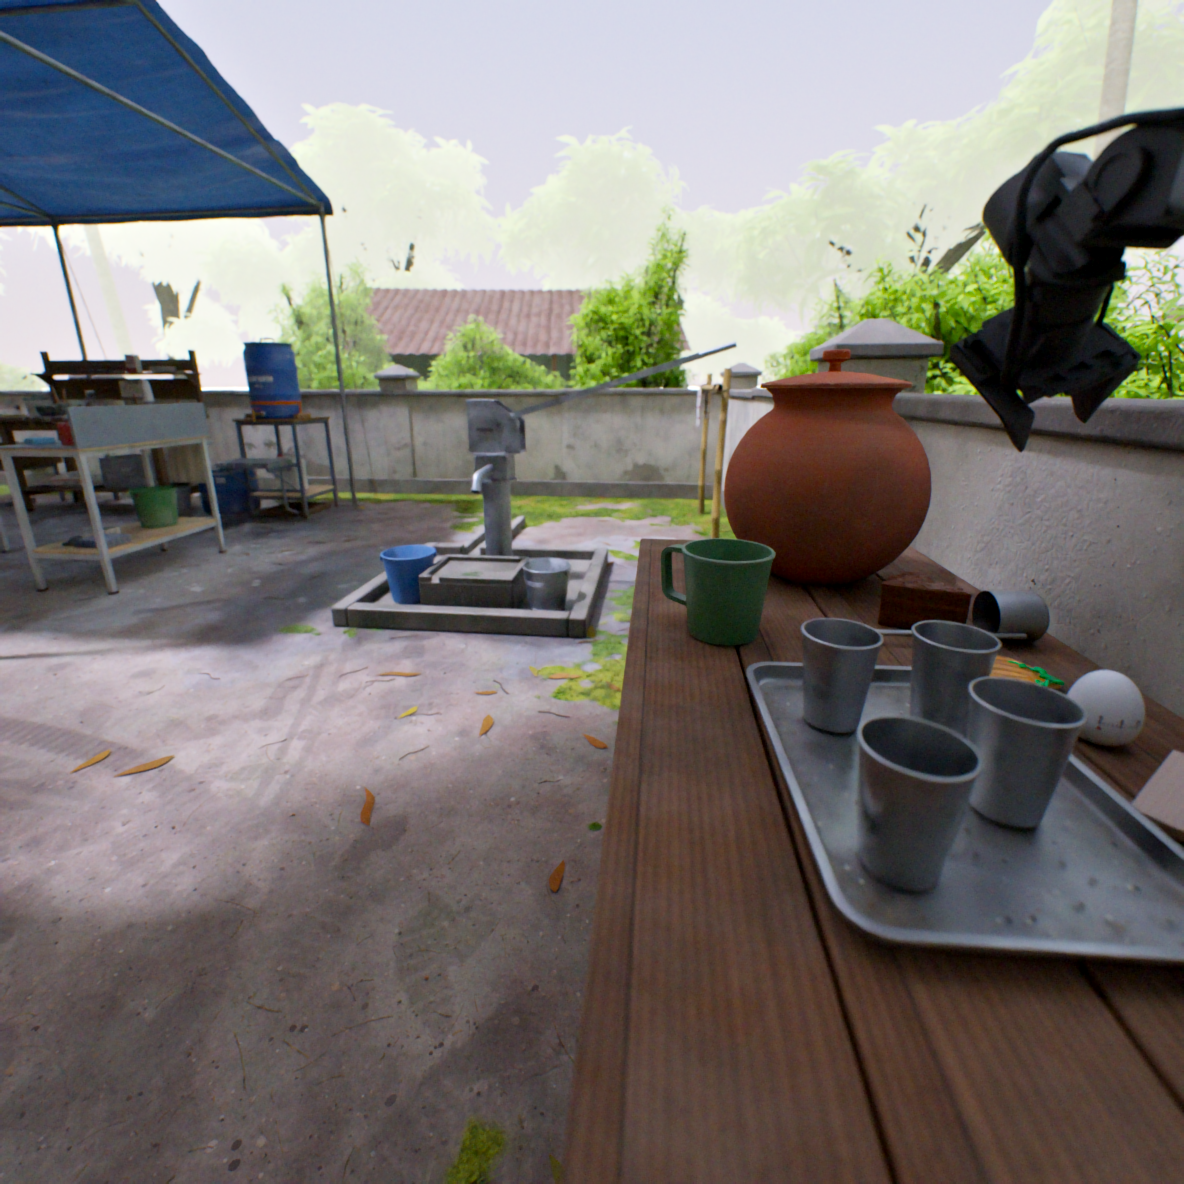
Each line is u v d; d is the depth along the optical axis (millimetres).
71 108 3869
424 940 1189
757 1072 287
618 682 2229
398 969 1130
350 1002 1069
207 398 6202
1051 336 481
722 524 4793
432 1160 851
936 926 362
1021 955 339
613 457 5866
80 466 2995
